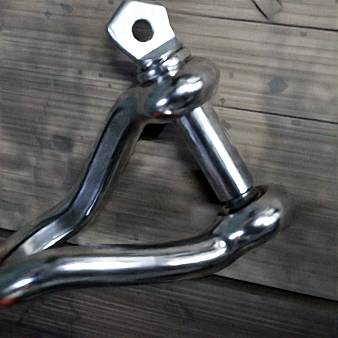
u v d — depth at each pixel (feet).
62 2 0.558
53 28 0.568
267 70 0.523
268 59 0.520
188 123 0.511
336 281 0.563
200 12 0.524
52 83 0.586
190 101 0.495
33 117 0.603
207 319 0.615
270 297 0.590
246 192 0.522
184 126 0.513
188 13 0.527
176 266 0.504
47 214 0.593
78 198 0.584
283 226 0.516
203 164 0.519
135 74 0.559
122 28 0.503
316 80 0.513
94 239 0.626
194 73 0.495
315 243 0.558
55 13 0.563
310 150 0.533
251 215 0.510
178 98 0.492
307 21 0.501
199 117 0.510
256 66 0.524
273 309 0.590
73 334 0.670
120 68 0.561
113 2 0.544
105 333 0.657
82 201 0.584
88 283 0.495
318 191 0.542
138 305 0.634
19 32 0.579
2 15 0.579
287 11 0.503
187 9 0.527
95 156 0.565
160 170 0.581
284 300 0.587
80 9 0.555
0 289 0.505
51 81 0.585
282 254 0.571
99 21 0.553
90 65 0.569
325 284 0.567
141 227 0.606
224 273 0.595
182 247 0.509
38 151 0.614
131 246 0.503
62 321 0.669
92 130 0.589
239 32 0.520
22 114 0.606
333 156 0.529
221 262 0.517
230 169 0.516
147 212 0.599
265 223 0.508
